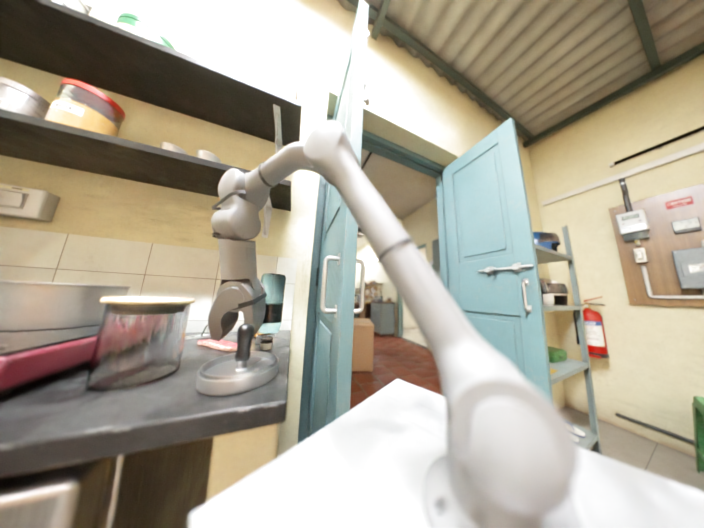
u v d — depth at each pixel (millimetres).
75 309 305
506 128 982
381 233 184
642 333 1187
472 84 1424
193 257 580
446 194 1358
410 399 295
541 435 87
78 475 167
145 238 541
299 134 715
